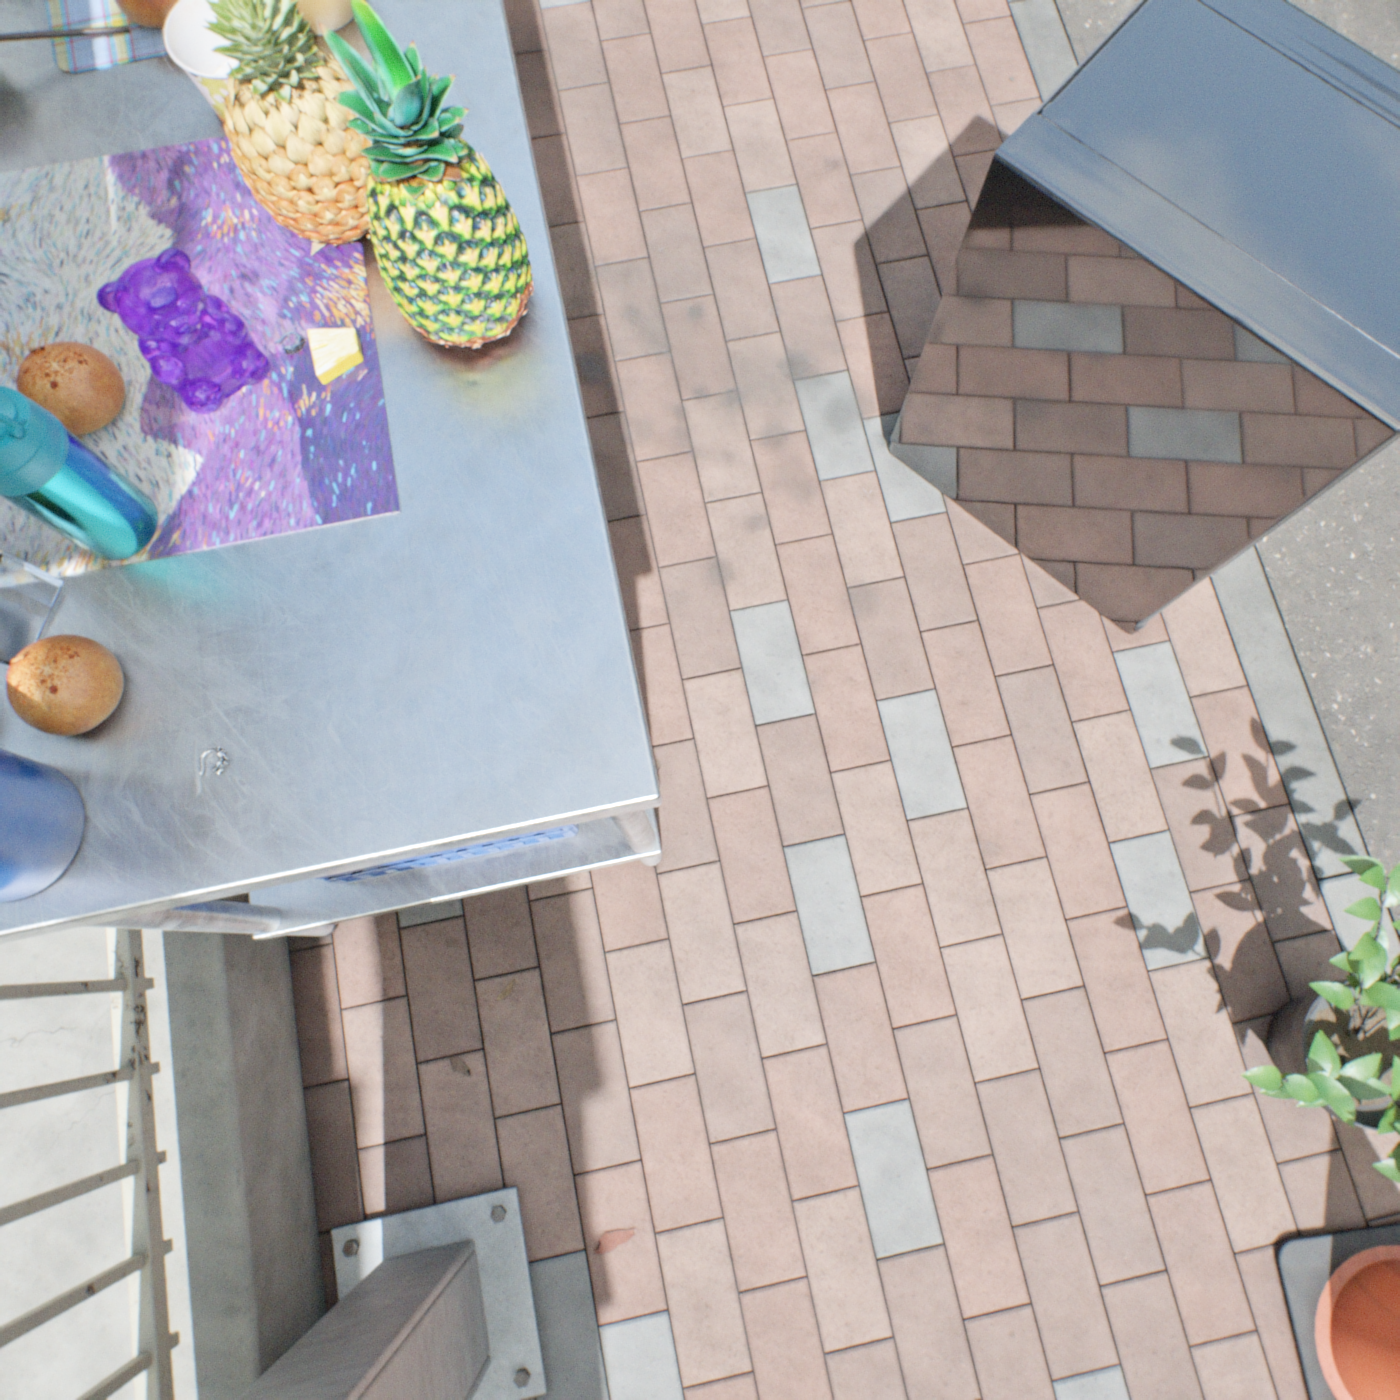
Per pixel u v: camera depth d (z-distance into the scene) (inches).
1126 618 67.48
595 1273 59.38
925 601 69.92
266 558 33.37
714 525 71.20
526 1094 61.79
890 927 64.41
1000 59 81.42
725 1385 58.00
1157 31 46.92
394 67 27.21
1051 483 61.56
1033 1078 62.25
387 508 33.73
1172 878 65.34
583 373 74.05
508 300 33.68
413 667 32.49
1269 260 43.91
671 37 81.64
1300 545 71.15
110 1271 43.90
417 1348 46.31
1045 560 68.86
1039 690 68.42
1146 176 44.93
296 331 35.35
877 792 66.60
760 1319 58.85
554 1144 61.12
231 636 32.70
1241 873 65.50
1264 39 46.86
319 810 31.33
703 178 78.34
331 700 32.20
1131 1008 63.33
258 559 33.36
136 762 31.65
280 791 31.46
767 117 79.79
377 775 31.61
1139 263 44.47
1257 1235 60.19
